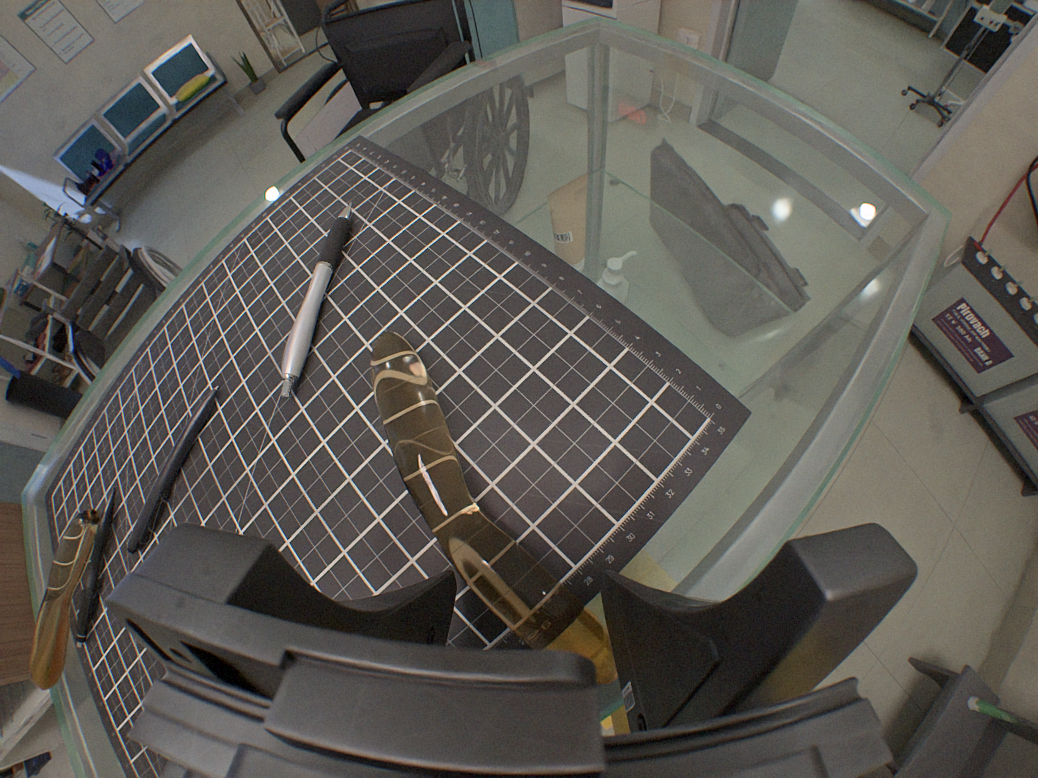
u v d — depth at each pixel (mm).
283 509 174
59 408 1361
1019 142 505
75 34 1190
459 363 189
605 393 176
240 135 2264
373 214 234
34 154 1462
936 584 806
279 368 203
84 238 2089
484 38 1569
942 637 734
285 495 176
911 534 889
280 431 189
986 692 478
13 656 136
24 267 1451
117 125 1830
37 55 1091
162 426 203
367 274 216
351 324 205
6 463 972
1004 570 743
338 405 189
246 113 2434
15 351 1259
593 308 191
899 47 2062
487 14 1398
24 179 1498
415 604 93
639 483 161
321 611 51
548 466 168
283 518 172
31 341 1275
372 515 169
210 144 2353
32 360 1247
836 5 2460
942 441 965
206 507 179
